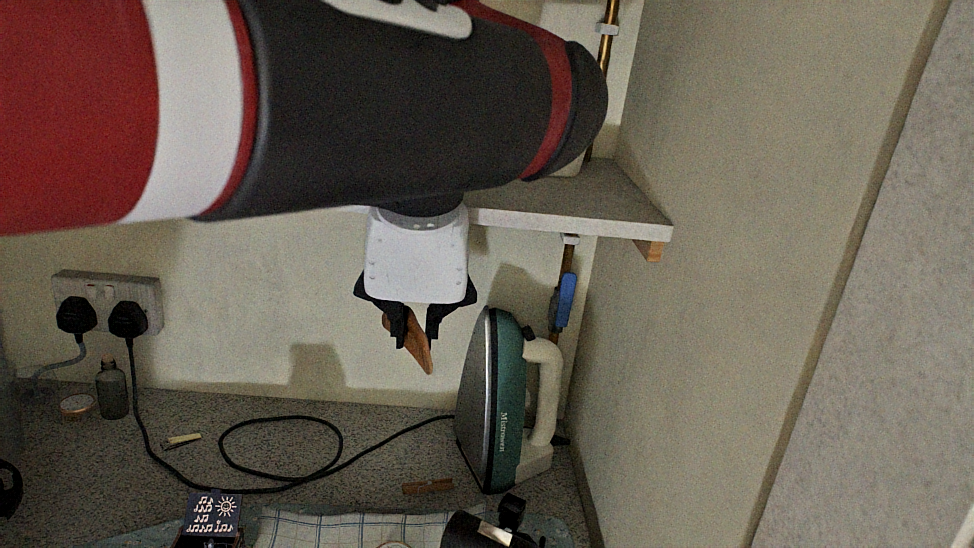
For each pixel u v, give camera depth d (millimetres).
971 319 266
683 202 633
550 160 380
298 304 1008
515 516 622
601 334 896
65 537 771
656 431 651
